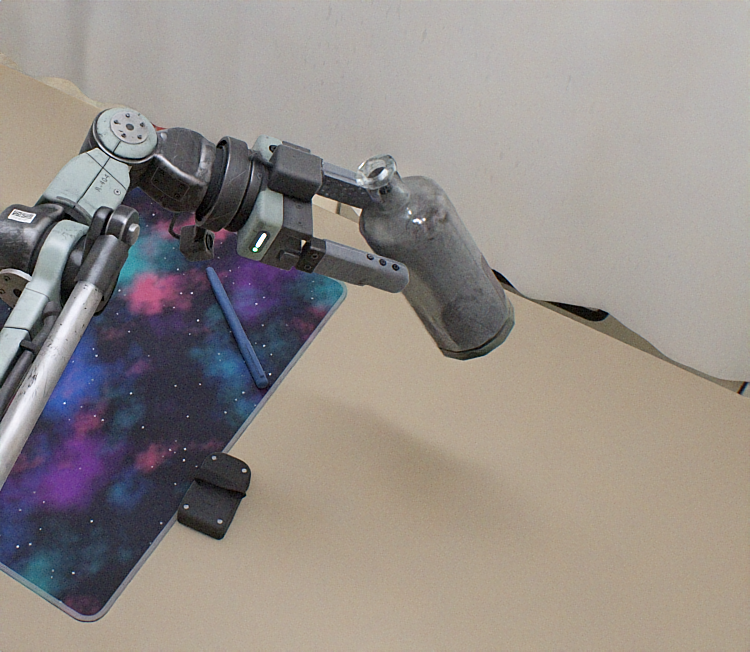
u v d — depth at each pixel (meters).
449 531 0.955
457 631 0.898
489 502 0.972
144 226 1.187
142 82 1.274
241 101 1.191
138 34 1.237
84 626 0.903
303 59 1.124
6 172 1.244
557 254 1.076
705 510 0.965
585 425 1.023
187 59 1.221
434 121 1.083
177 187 0.731
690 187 0.972
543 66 0.981
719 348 1.034
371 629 0.899
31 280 0.651
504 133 1.036
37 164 1.252
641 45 0.914
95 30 1.255
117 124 0.721
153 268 1.148
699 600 0.913
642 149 0.978
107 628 0.902
